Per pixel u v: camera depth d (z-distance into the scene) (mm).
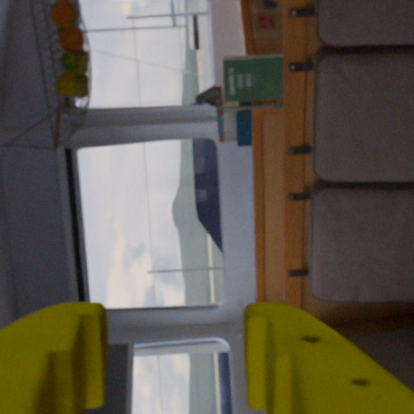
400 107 2861
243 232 3683
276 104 3069
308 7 2775
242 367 3595
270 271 3624
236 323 3766
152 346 3714
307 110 2994
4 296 3529
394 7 2677
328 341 103
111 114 3572
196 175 3984
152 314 3759
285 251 3297
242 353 3647
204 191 3893
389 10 2683
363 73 2799
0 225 3527
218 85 3681
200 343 3715
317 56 2819
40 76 3756
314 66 2836
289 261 3324
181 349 3746
